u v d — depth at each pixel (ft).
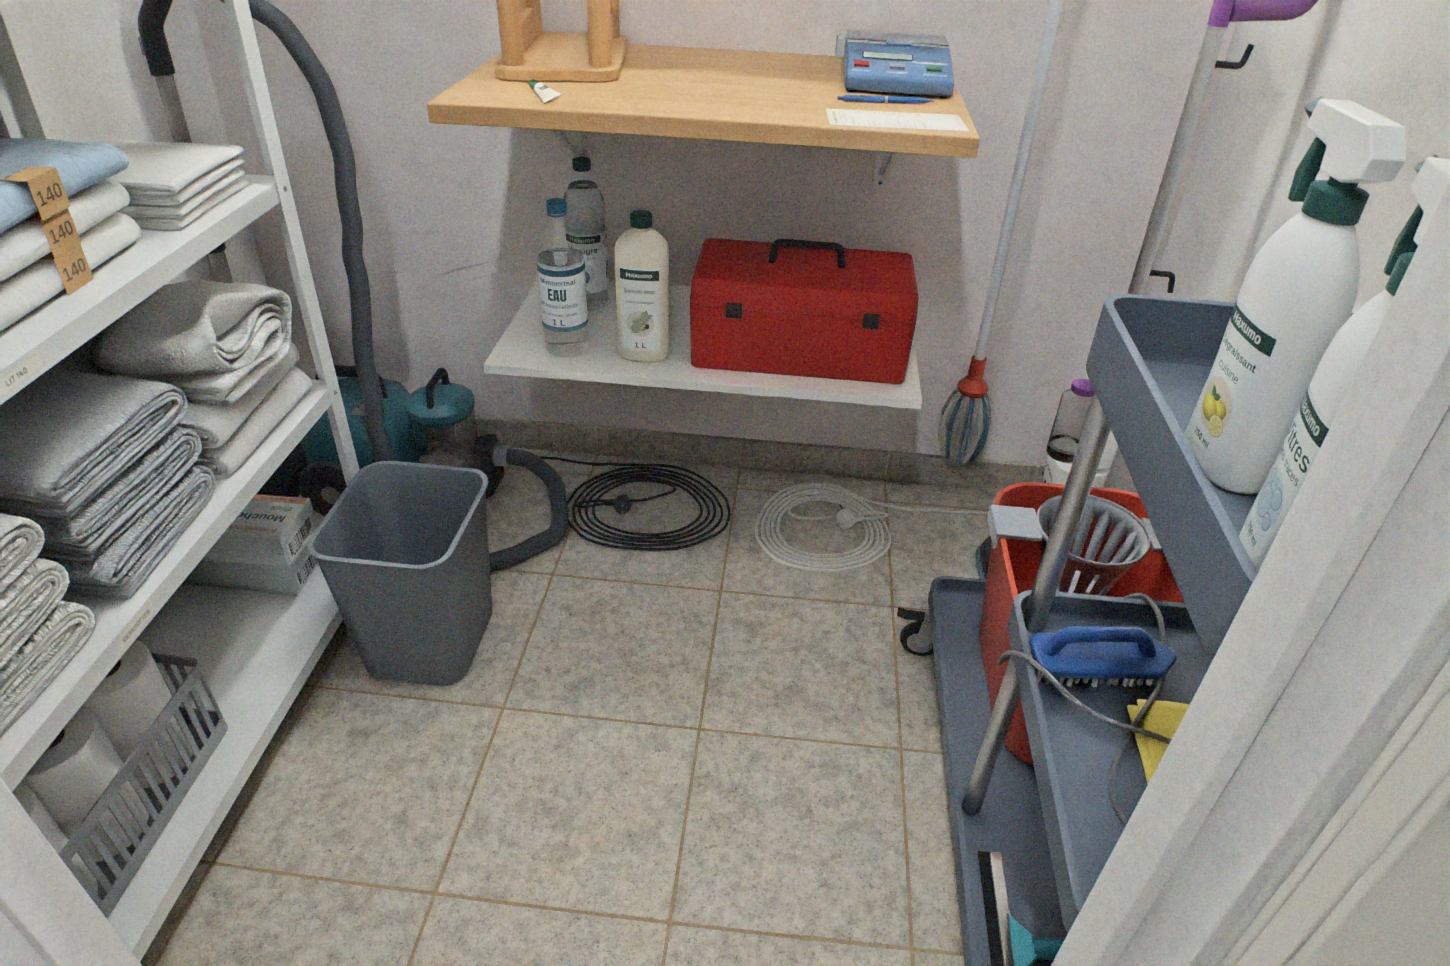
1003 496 4.625
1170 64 5.045
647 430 6.871
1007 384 6.351
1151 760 2.854
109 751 3.741
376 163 5.841
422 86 5.524
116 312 3.220
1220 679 1.565
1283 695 1.364
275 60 5.506
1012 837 3.999
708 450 6.884
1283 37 4.360
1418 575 1.090
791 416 6.680
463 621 5.009
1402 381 1.093
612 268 6.124
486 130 5.650
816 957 3.996
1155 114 5.210
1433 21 3.248
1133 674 3.085
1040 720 2.927
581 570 5.968
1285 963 1.261
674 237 5.953
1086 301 5.932
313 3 5.289
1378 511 1.153
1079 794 2.820
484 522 5.162
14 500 3.219
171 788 4.016
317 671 5.193
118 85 4.825
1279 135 4.345
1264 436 2.132
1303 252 1.932
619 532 6.290
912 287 4.934
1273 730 1.381
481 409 6.910
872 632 5.615
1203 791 1.517
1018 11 4.969
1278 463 1.904
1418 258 1.135
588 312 5.774
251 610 5.106
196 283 4.298
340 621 5.179
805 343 5.078
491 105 4.092
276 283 6.433
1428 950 1.131
